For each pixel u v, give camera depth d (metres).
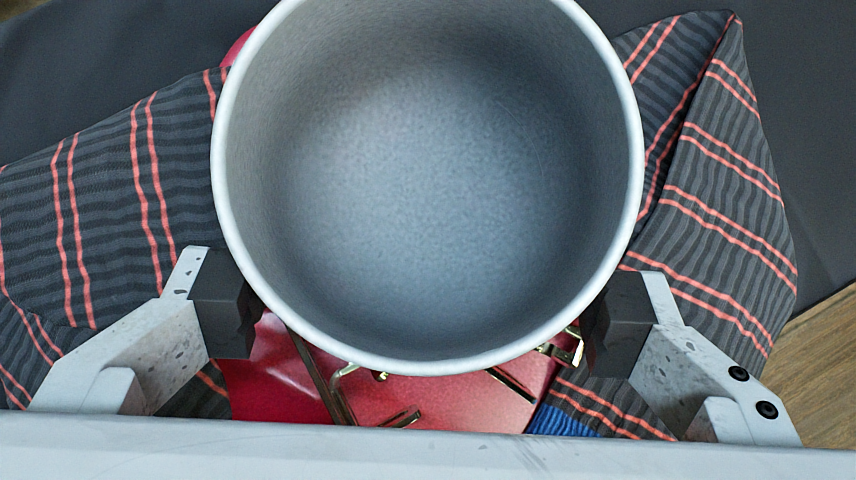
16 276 0.203
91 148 0.211
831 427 0.259
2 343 0.220
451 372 0.103
